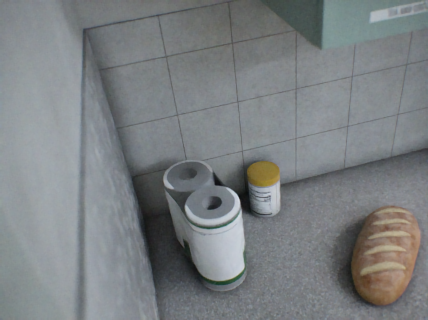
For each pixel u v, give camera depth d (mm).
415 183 1174
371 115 1164
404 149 1270
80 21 854
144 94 970
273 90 1045
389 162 1257
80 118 568
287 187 1220
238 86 1016
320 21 626
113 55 902
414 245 925
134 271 684
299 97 1075
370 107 1147
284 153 1169
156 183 1124
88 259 377
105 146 700
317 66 1035
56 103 440
